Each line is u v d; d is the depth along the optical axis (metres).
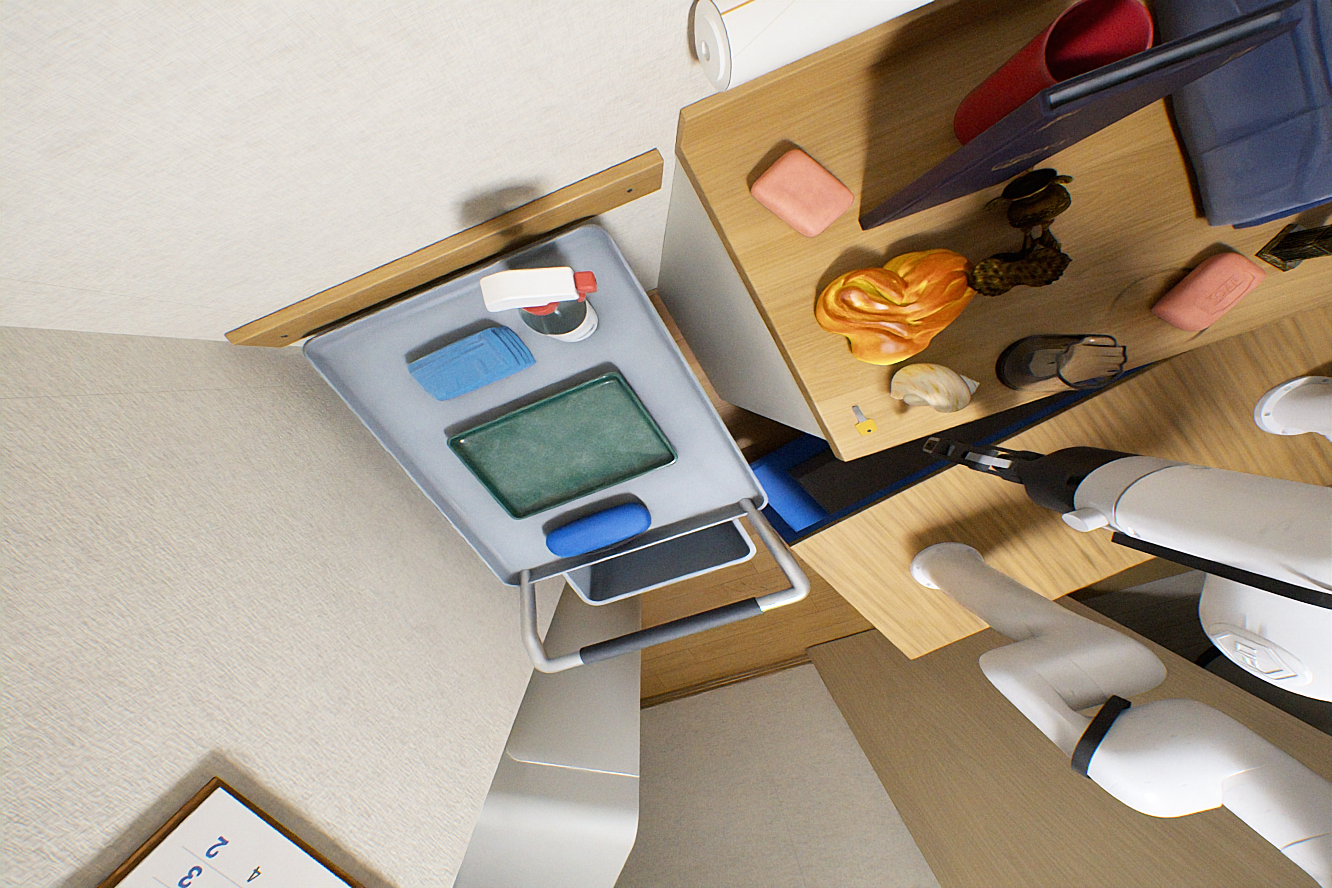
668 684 1.731
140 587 0.318
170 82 0.203
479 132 0.314
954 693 1.279
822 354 0.490
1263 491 0.232
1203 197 0.422
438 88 0.262
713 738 1.466
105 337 0.394
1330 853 0.335
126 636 0.298
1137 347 0.486
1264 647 0.233
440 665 0.523
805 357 0.491
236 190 0.284
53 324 0.355
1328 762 0.868
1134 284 0.465
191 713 0.305
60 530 0.298
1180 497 0.257
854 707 1.349
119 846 0.247
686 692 1.702
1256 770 0.381
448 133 0.303
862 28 0.275
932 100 0.413
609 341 0.544
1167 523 0.260
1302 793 0.361
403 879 0.362
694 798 1.292
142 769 0.271
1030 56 0.334
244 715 0.330
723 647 1.671
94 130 0.212
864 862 1.006
